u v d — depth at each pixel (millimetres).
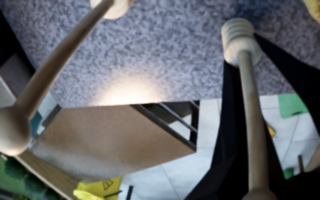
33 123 1804
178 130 1717
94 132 1106
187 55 147
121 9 102
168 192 2742
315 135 1511
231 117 98
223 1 115
